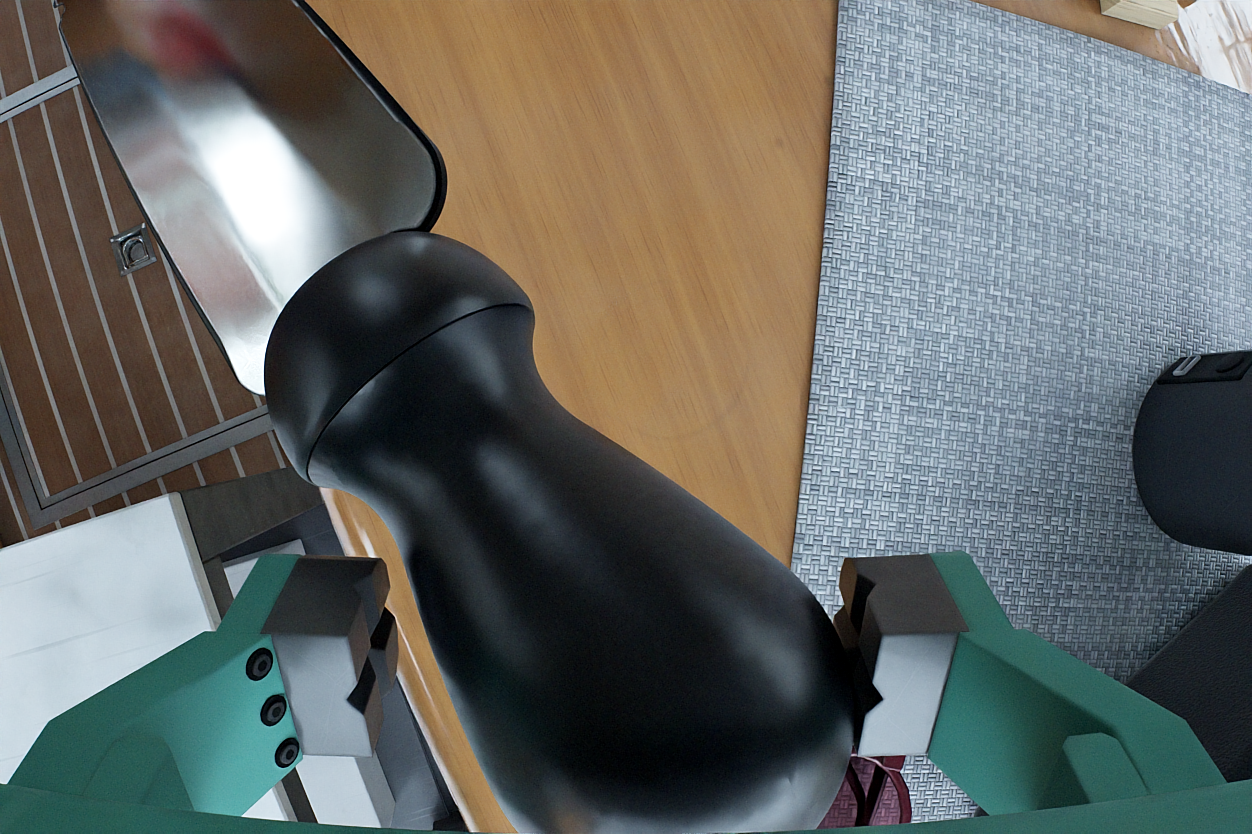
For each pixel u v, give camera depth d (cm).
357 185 11.2
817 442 30.3
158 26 12.6
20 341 113.3
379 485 10.1
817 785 8.6
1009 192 31.4
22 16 113.2
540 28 29.5
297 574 9.8
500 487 9.4
